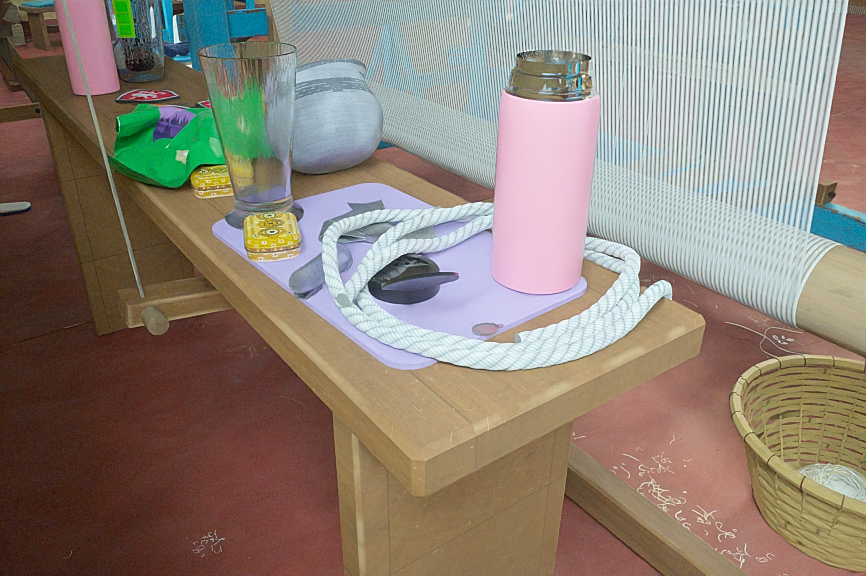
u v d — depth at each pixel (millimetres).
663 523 939
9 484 1099
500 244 505
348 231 583
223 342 1468
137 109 787
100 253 1416
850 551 932
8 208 2069
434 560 576
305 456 1166
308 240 588
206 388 1327
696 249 821
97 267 1424
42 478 1112
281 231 553
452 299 501
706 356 1438
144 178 691
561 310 497
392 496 512
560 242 488
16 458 1152
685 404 1297
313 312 492
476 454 392
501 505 603
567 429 618
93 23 1007
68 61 1028
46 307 1588
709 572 869
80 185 1344
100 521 1036
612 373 445
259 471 1133
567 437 624
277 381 1349
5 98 3327
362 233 584
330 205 657
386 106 1316
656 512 956
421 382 420
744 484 1116
